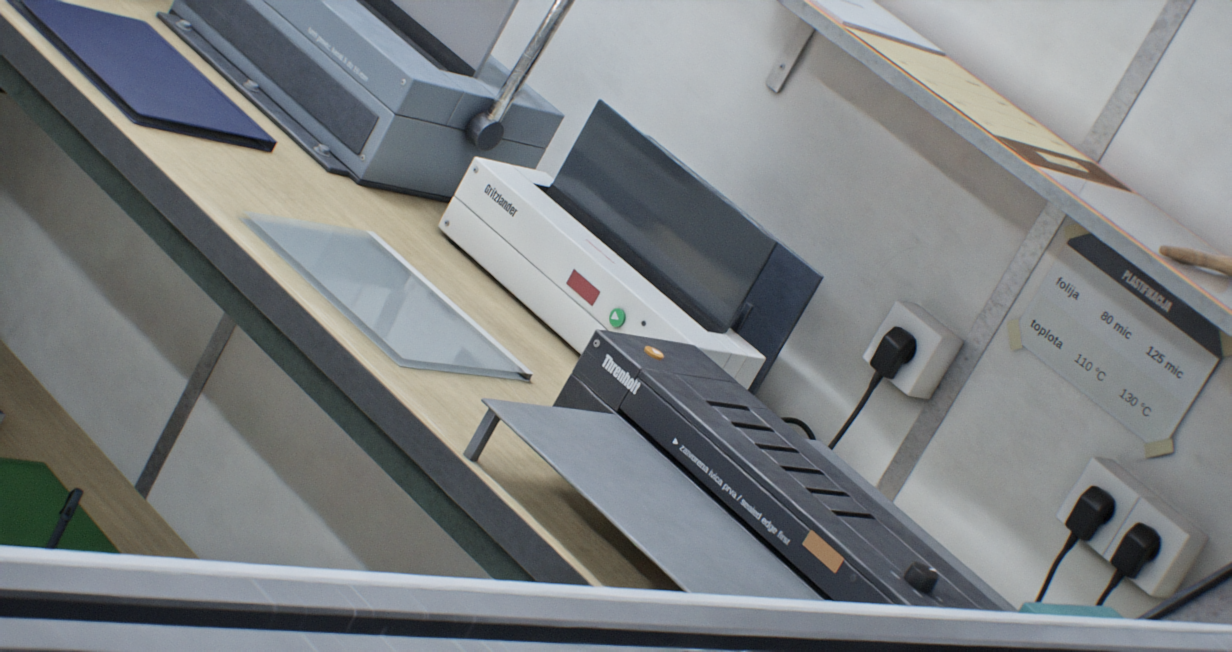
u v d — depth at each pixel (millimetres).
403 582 851
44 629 717
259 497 4165
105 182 3397
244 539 4176
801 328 3600
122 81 3441
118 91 3399
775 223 3641
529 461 3042
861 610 1024
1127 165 3334
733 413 3115
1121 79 3348
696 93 3741
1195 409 3247
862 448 3525
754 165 3671
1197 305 2975
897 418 3498
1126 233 3056
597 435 3019
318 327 3098
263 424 4175
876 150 3556
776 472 3011
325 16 3658
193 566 791
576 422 3022
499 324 3391
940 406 3459
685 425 3051
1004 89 3449
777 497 2967
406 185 3648
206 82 3605
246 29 3744
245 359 4212
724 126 3707
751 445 3049
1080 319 3348
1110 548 3241
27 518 3906
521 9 3945
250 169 3440
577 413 3049
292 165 3534
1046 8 3424
